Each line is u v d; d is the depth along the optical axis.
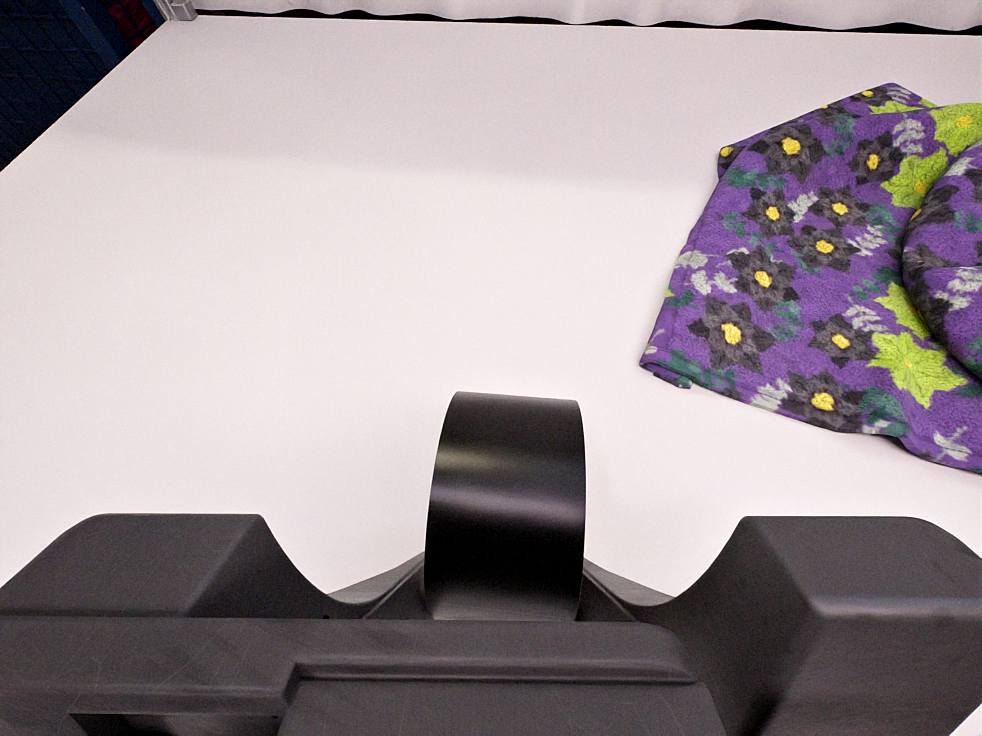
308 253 0.338
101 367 0.293
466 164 0.383
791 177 0.327
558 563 0.103
